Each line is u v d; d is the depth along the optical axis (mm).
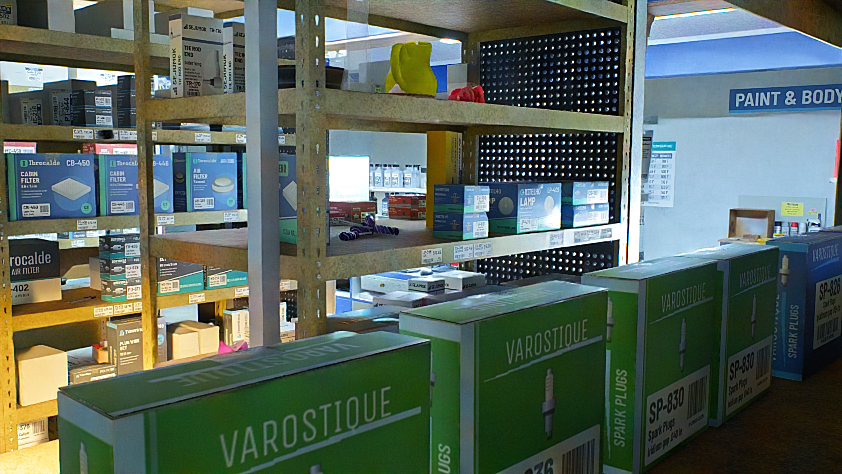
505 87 2687
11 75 3801
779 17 642
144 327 1867
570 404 346
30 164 2513
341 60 8769
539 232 2015
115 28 2694
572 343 344
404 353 249
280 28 5244
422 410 257
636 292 394
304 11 1409
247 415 207
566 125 2066
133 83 2745
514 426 315
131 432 183
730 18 6002
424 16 2379
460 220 1805
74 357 3126
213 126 3061
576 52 2498
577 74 2501
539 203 2026
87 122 2636
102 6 2810
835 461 433
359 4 2202
